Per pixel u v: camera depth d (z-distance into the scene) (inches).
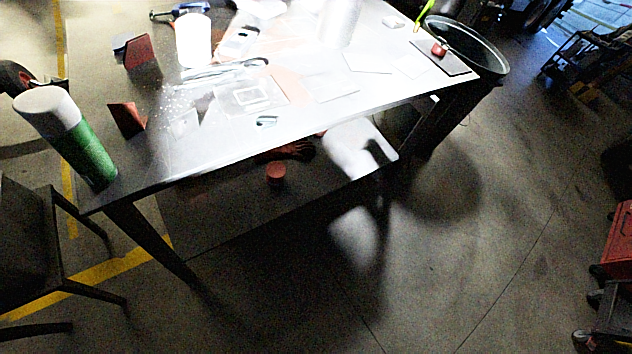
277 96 25.39
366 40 36.41
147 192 19.96
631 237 62.31
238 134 22.22
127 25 28.03
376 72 31.80
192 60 24.66
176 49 26.87
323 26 31.07
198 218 42.82
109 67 23.44
